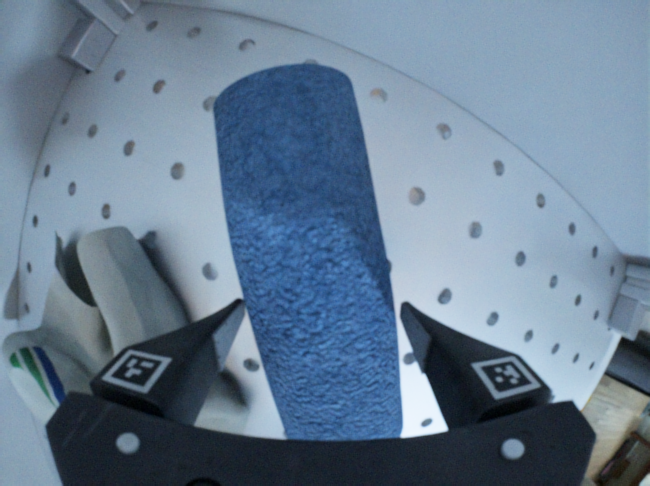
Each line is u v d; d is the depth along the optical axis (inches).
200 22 6.40
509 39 3.56
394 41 5.53
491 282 7.43
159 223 6.96
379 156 7.01
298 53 6.66
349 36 6.07
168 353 3.12
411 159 7.04
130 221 6.92
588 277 7.63
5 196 5.30
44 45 4.11
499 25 3.38
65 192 6.70
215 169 6.89
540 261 7.45
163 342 3.39
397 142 6.99
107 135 6.62
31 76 4.34
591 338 7.93
